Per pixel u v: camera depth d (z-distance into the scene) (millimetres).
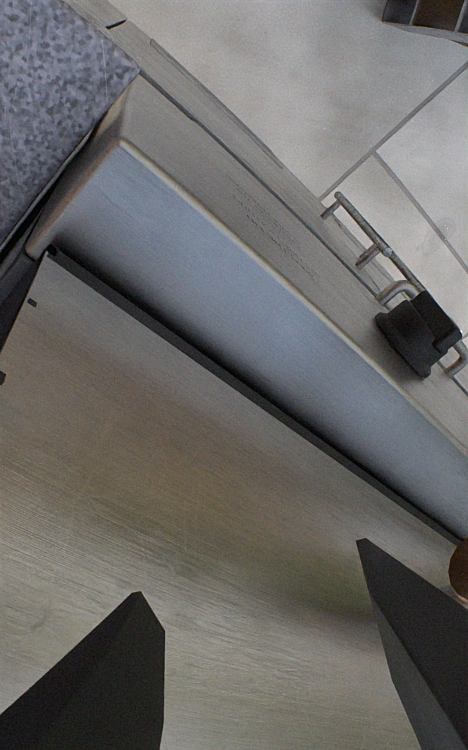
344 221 1199
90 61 193
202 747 148
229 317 235
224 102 1016
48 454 147
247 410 235
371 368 261
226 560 177
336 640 200
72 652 64
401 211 1195
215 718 153
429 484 322
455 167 1139
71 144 213
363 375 263
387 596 57
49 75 194
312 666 187
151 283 221
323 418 278
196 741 147
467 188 1172
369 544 71
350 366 259
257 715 164
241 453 211
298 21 930
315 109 1040
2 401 143
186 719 147
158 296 225
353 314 307
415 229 1226
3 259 264
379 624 60
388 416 282
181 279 221
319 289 274
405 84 1019
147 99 289
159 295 225
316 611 198
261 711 165
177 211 204
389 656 60
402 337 345
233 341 243
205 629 161
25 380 152
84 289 197
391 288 512
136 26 827
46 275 184
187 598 161
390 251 593
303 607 194
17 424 144
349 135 1079
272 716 168
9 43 184
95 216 201
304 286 247
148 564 156
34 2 176
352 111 1048
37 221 237
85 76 197
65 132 209
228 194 264
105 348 185
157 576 156
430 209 1198
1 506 131
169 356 213
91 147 234
